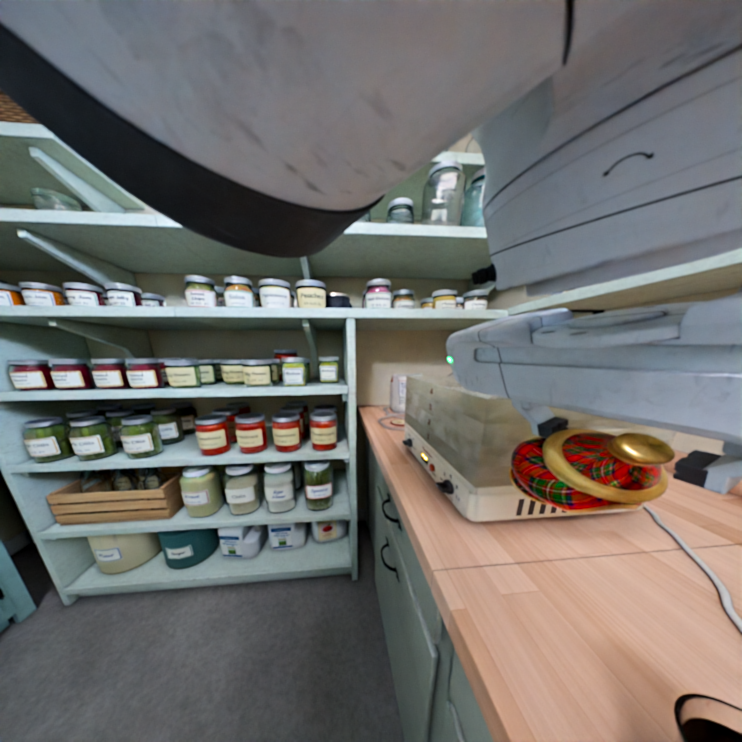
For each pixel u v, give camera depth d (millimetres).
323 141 50
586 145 66
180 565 901
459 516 346
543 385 143
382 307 700
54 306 596
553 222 80
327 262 803
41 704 609
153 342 963
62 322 649
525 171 80
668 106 56
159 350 973
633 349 101
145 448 749
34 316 612
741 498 384
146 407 950
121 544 870
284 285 673
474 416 311
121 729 567
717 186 60
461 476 334
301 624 786
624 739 145
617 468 128
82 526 800
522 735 147
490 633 201
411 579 397
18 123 552
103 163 58
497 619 212
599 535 308
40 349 791
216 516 845
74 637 754
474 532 315
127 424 723
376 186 68
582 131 65
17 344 734
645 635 199
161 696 622
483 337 150
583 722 152
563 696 164
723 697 163
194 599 869
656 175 62
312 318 680
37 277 871
